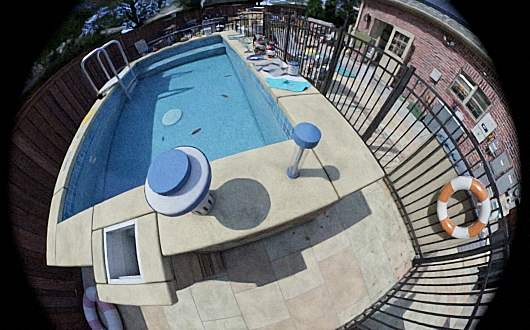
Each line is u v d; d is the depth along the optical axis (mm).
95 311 575
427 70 1691
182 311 907
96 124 891
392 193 1382
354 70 3270
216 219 439
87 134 763
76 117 1143
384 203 1413
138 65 1673
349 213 1371
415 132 2138
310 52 1957
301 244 1244
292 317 936
